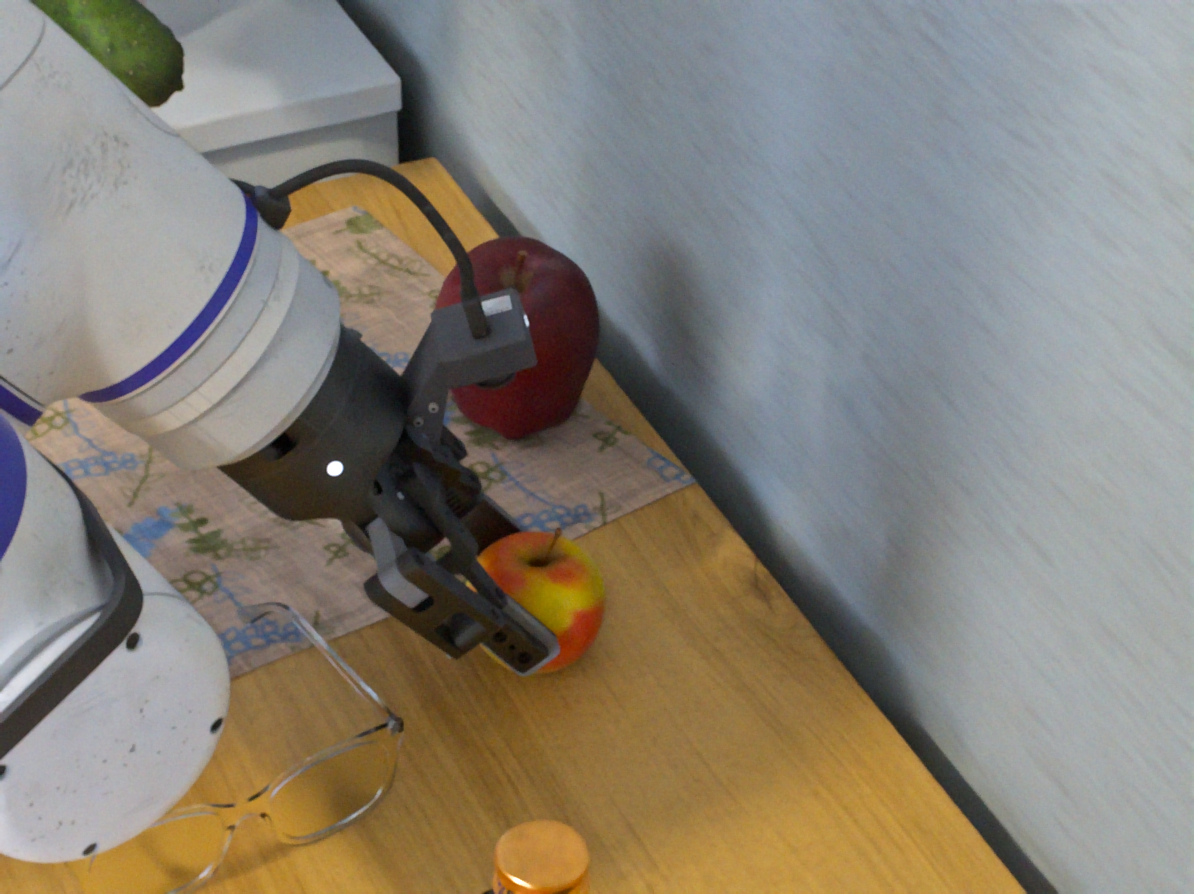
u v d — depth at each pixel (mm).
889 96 1040
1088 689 1013
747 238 1193
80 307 954
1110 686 997
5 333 941
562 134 1368
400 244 1415
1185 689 949
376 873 1053
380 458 1042
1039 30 930
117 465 1258
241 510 1233
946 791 1147
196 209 971
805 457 1195
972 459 1052
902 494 1115
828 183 1107
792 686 1144
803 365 1173
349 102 1513
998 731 1089
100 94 949
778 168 1147
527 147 1419
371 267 1397
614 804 1086
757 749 1112
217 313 976
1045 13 923
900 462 1110
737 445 1261
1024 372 998
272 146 1519
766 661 1156
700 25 1183
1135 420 935
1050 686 1039
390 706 1130
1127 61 885
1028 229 970
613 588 1194
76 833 860
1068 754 1040
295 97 1500
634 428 1289
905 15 1013
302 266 1020
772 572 1261
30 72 924
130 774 863
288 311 1000
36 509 815
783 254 1163
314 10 1582
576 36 1318
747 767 1104
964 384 1043
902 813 1084
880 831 1075
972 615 1085
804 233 1139
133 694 846
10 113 917
